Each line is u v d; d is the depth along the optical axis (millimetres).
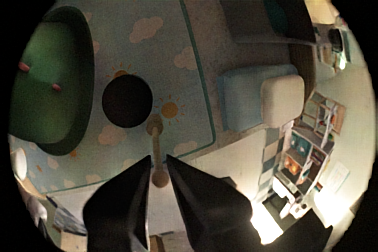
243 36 155
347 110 687
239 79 174
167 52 146
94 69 115
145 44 134
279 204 2340
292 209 1702
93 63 111
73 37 84
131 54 133
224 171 475
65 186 168
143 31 126
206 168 441
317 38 179
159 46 140
